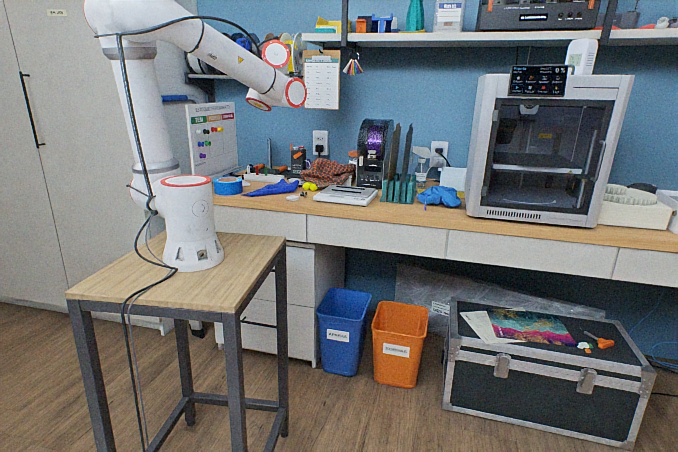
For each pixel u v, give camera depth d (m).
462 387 1.554
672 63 1.617
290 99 1.126
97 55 1.617
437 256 1.423
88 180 1.819
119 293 0.893
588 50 1.256
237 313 0.872
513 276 2.031
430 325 2.097
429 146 1.938
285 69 1.231
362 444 1.447
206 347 1.945
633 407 1.409
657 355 1.977
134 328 2.081
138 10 0.832
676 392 1.753
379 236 1.454
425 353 1.941
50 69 1.690
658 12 1.580
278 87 1.097
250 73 1.026
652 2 1.576
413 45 1.741
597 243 1.273
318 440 1.458
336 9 1.856
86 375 0.963
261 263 1.056
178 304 0.867
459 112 1.859
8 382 1.709
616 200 1.346
